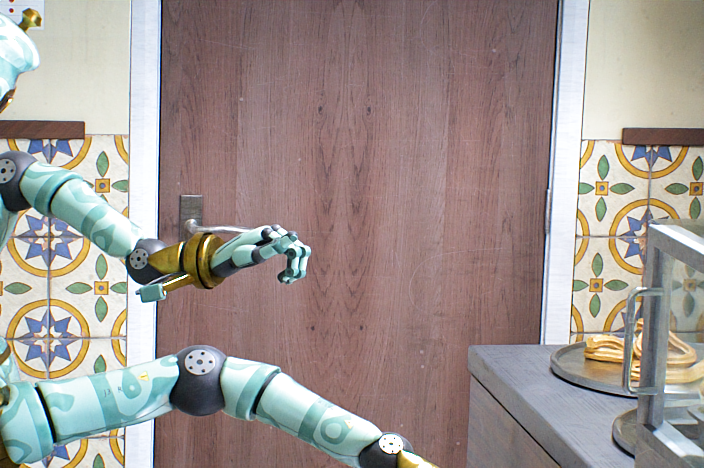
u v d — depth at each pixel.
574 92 3.778
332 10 3.671
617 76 3.789
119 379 1.919
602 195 3.829
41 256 3.636
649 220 3.858
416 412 3.856
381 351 3.818
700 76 3.822
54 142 3.601
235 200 3.704
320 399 1.930
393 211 3.769
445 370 3.851
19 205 2.261
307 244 3.748
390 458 1.887
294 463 3.827
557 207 3.818
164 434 3.764
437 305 3.823
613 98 3.796
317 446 1.921
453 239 3.803
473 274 3.825
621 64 3.786
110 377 1.921
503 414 2.383
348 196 3.746
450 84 3.743
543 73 3.775
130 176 3.640
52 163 3.607
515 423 2.329
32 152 3.597
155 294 2.102
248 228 3.661
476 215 3.803
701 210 3.875
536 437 2.240
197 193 3.687
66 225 3.634
